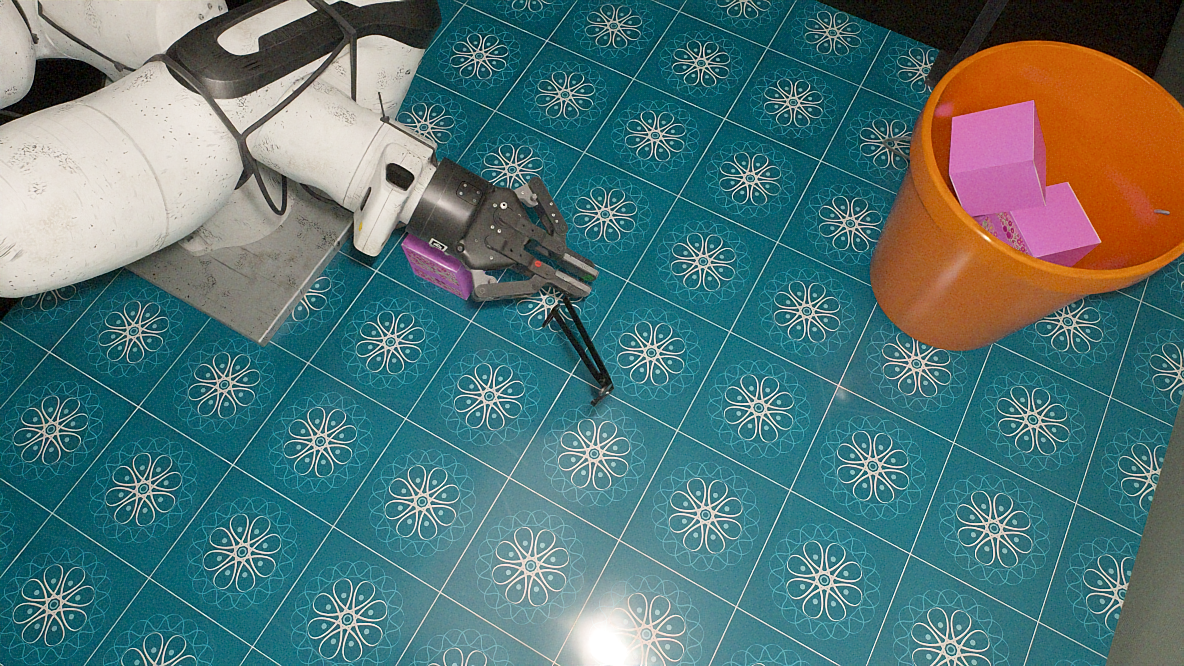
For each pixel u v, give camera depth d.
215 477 0.890
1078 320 0.957
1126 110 0.783
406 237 0.921
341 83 0.688
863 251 0.996
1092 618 0.826
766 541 0.859
